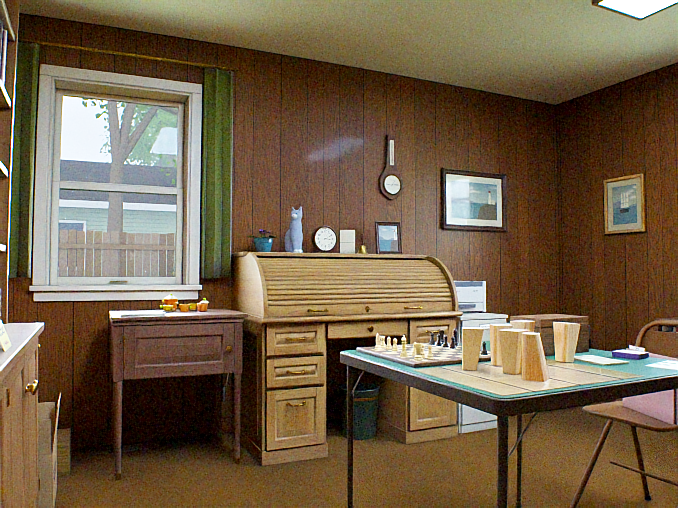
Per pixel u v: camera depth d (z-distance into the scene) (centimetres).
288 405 280.8
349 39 336.2
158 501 230.6
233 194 342.3
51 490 214.4
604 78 397.7
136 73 319.7
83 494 235.8
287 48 349.8
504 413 118.9
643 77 386.6
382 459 287.1
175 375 266.5
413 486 249.6
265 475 263.4
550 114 460.2
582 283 435.3
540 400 122.8
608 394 132.4
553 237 456.2
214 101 331.8
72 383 299.5
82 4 286.9
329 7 294.8
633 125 394.3
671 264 366.2
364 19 309.0
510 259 435.3
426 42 340.0
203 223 328.3
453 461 283.2
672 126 366.3
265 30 323.1
